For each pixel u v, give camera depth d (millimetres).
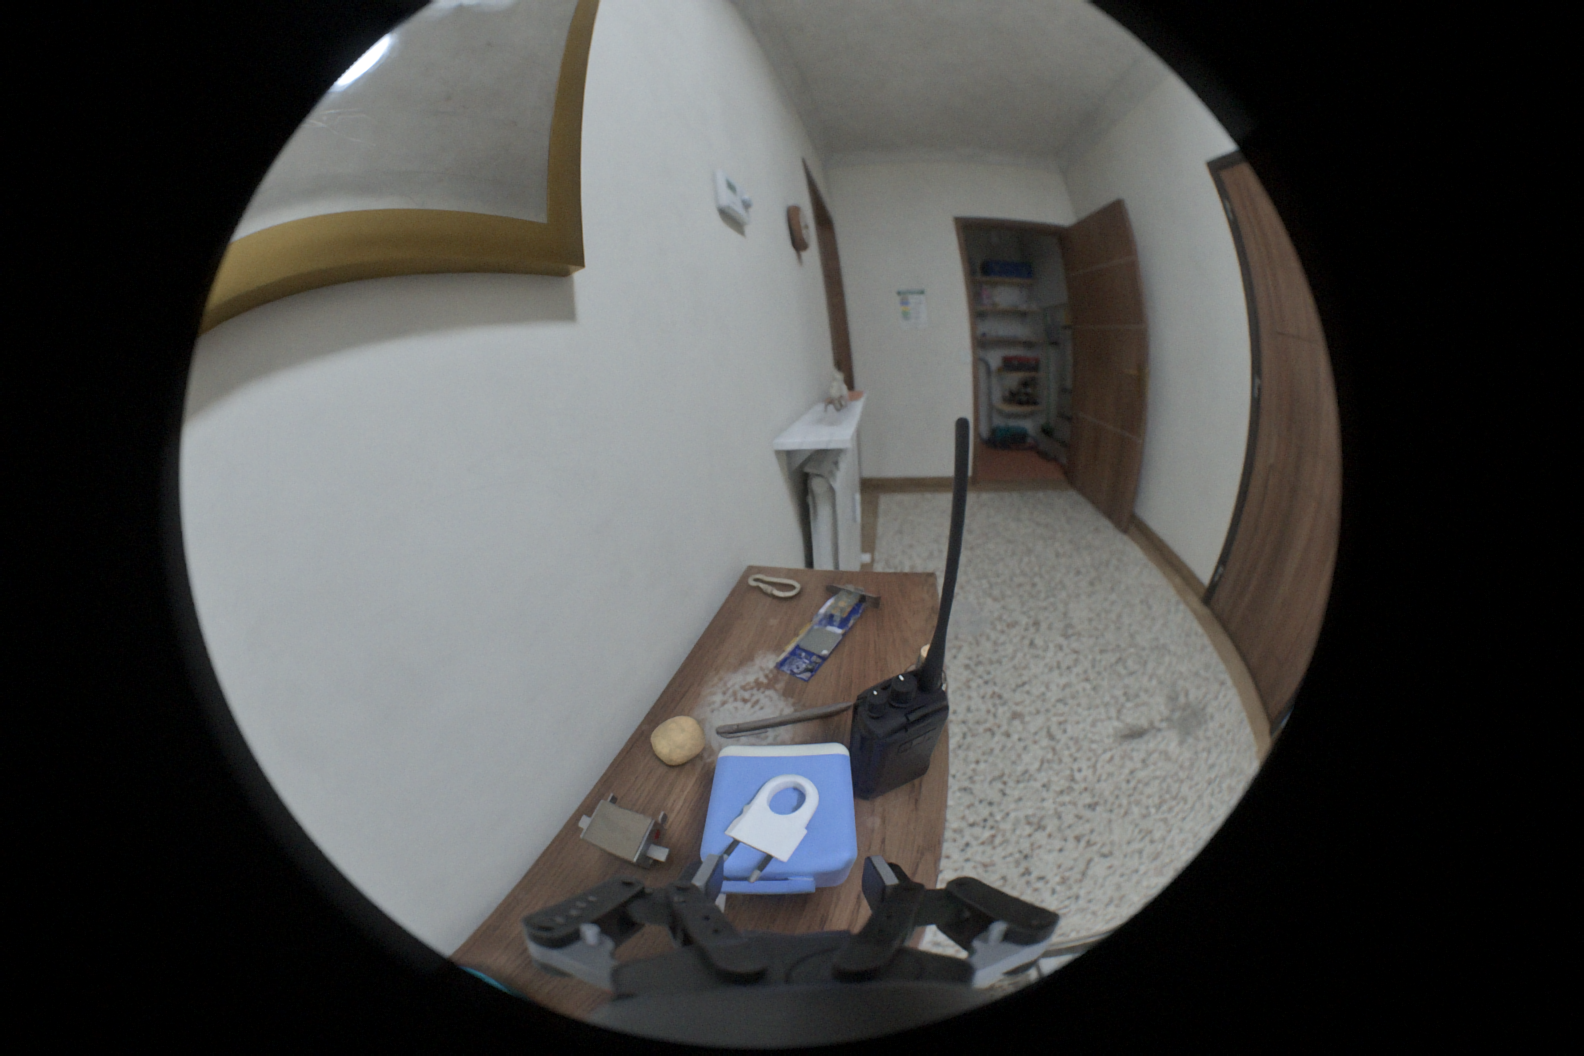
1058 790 484
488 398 192
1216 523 705
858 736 190
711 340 497
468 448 179
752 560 636
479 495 187
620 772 240
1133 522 1530
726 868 102
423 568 143
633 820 173
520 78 105
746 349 622
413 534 139
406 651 120
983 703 911
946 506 2383
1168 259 761
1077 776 490
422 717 114
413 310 128
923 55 749
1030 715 787
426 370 145
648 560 360
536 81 120
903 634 382
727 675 363
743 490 603
